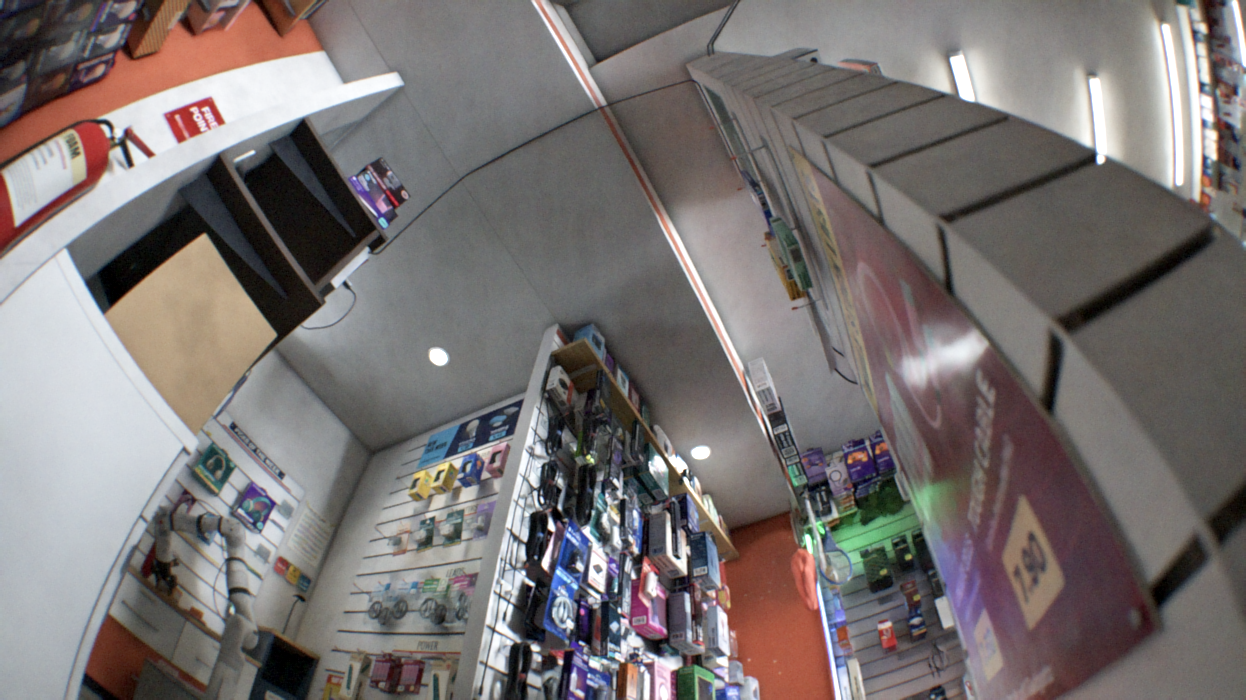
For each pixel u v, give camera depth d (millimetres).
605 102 1794
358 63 1384
